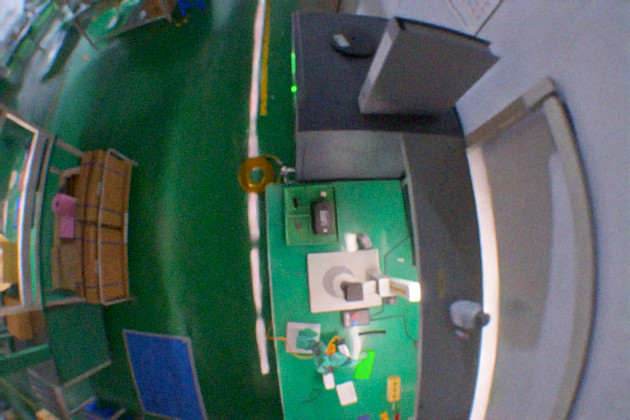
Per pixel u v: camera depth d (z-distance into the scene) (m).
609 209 0.217
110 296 1.400
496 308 0.560
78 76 1.980
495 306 0.565
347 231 1.076
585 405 0.162
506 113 0.434
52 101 1.901
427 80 0.493
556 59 0.269
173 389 1.565
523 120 0.429
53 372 0.785
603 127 0.204
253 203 1.872
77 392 1.391
